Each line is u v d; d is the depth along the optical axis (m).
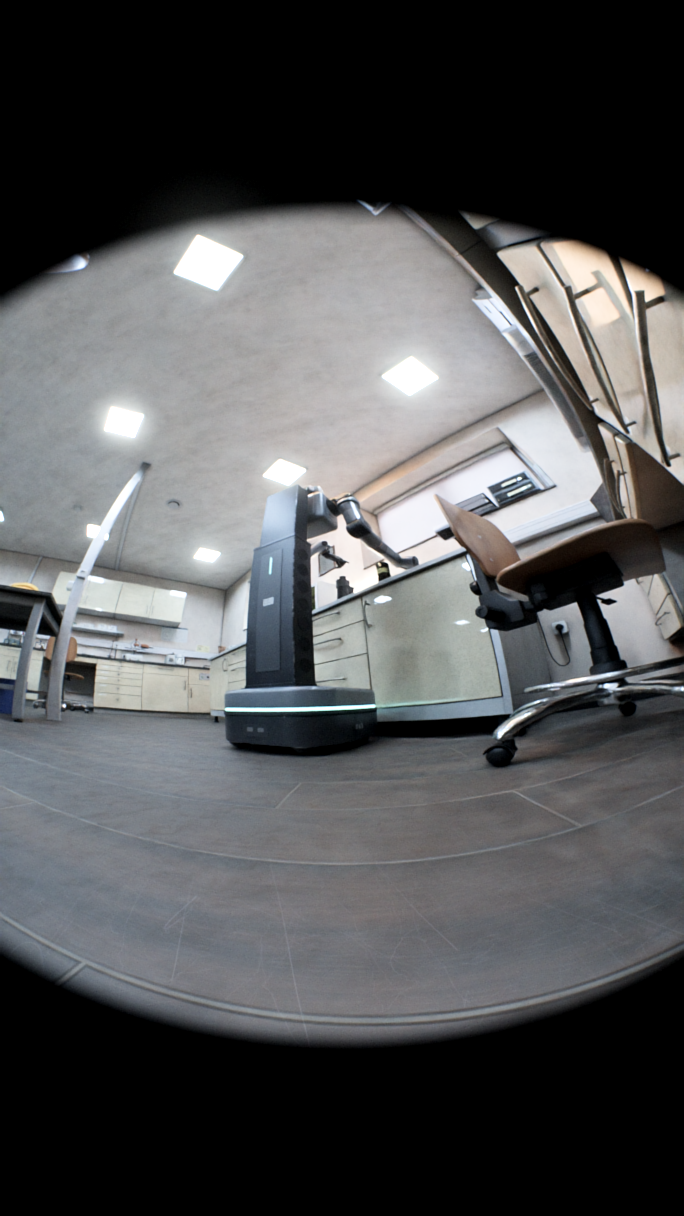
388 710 1.158
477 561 0.790
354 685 1.324
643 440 0.243
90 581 3.262
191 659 4.264
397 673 1.163
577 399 0.318
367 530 1.184
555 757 0.406
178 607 4.089
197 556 3.778
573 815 0.175
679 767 0.183
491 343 0.951
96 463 1.782
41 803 0.178
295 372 1.289
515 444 1.619
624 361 0.126
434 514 2.285
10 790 0.181
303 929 0.076
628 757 0.285
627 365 0.128
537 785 0.288
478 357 1.094
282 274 0.492
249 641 1.025
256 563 1.150
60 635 1.308
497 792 0.298
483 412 1.640
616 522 0.365
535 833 0.163
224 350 1.008
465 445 1.870
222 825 0.232
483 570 0.786
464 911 0.082
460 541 0.751
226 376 1.241
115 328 0.612
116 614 3.494
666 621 0.693
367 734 0.945
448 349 1.059
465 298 0.626
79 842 0.128
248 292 0.589
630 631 0.976
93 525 2.648
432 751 0.698
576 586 0.552
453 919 0.076
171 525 3.027
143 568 3.945
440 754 0.640
